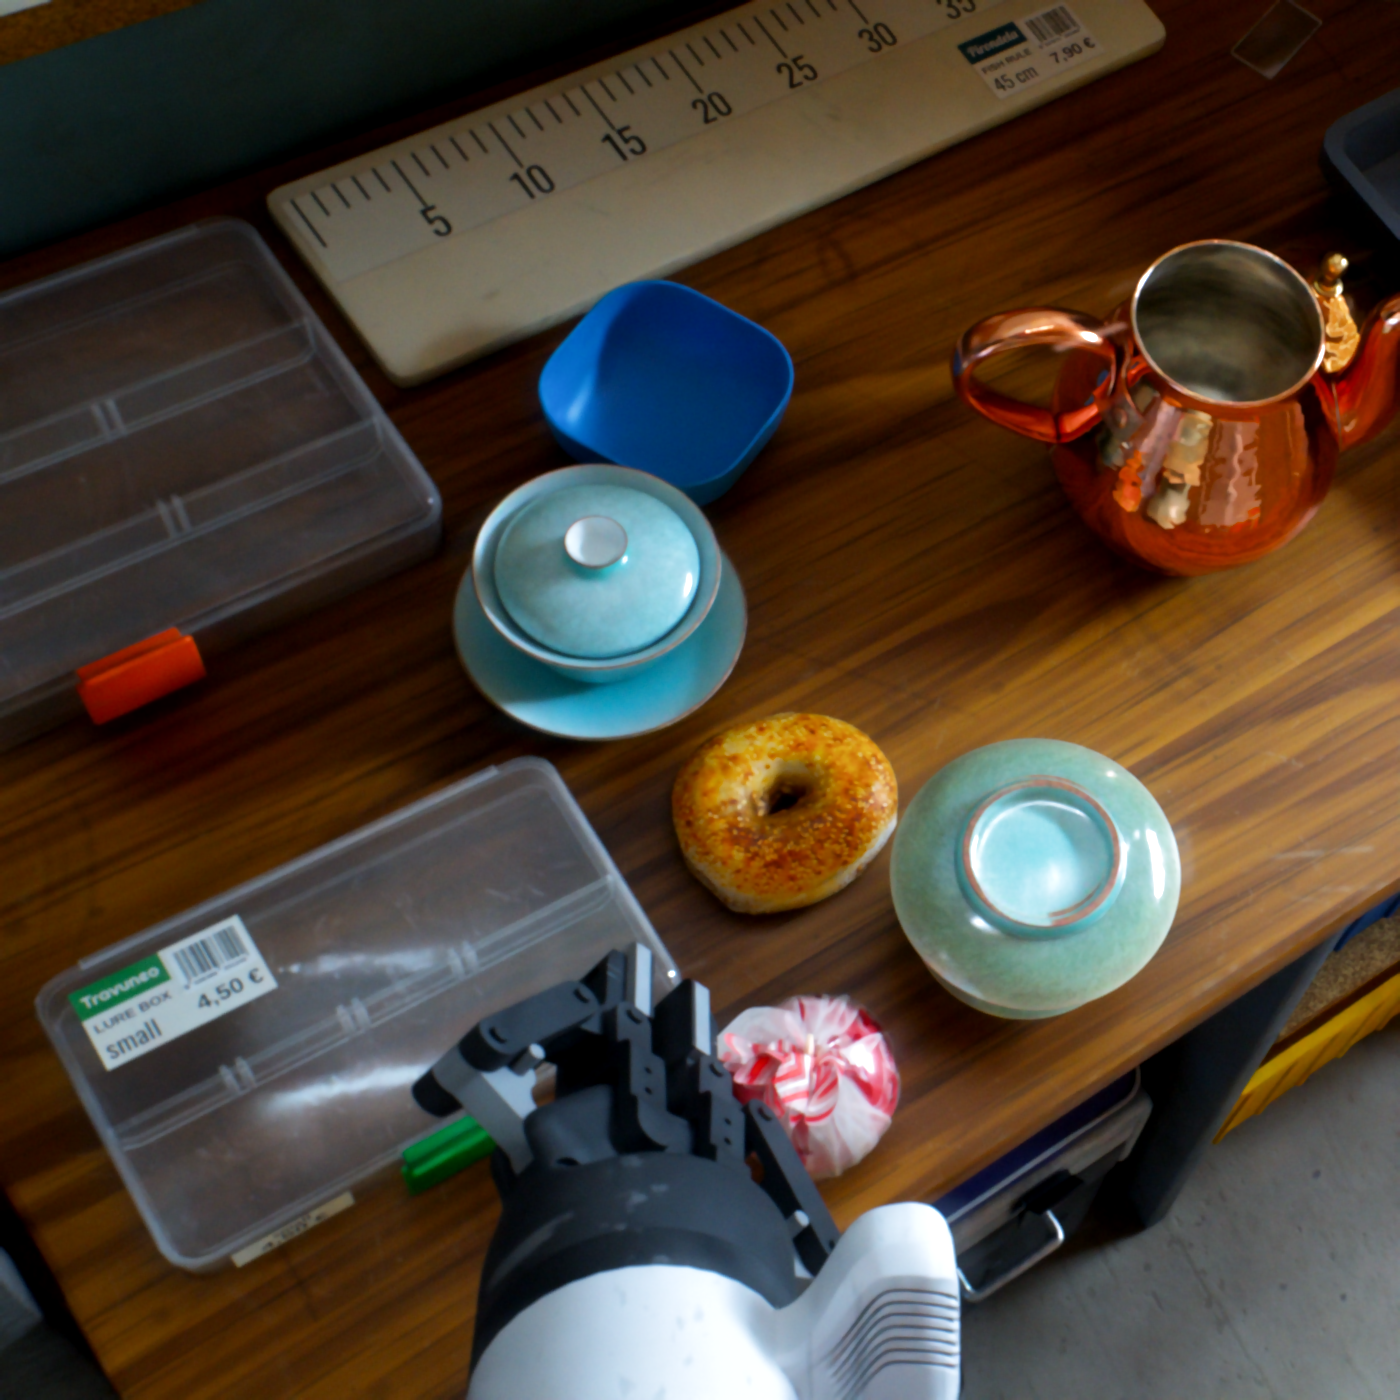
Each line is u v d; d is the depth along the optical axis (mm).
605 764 1116
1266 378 1250
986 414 1125
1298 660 1217
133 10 1088
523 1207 618
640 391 1198
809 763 1104
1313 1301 1934
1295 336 1212
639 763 1120
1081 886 1050
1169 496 1136
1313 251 1310
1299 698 1208
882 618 1178
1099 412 1133
